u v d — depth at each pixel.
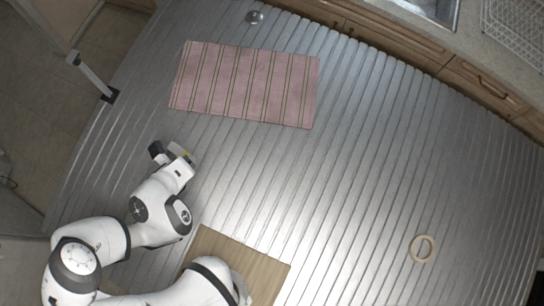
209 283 0.703
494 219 1.121
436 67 1.364
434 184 1.152
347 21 1.384
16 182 1.942
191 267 0.723
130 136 1.200
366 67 1.248
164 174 0.921
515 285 1.059
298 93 1.218
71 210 1.127
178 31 1.280
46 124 2.031
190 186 1.162
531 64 1.119
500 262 1.083
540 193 1.140
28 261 1.330
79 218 1.123
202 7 1.304
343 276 1.086
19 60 2.152
